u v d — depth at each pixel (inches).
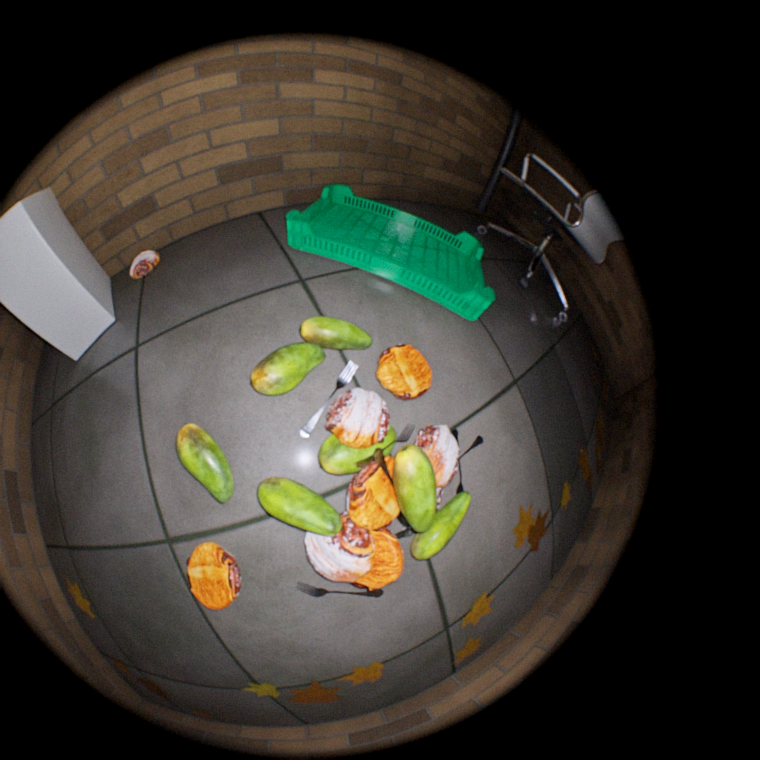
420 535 10.96
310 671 8.13
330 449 12.53
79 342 16.26
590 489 10.17
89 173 6.44
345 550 9.36
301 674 7.97
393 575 8.48
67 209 8.15
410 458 9.73
